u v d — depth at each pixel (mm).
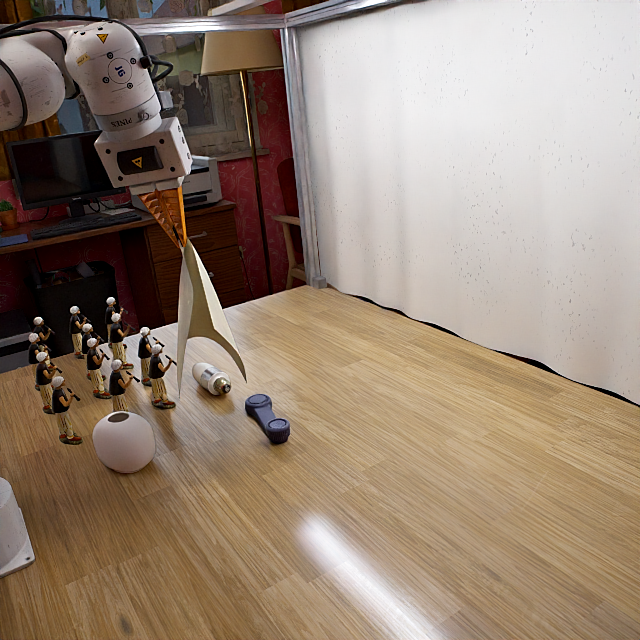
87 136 2558
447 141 1108
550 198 962
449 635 567
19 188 2470
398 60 1150
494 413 932
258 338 1304
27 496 837
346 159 1385
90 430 996
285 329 1339
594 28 812
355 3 1150
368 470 826
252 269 3544
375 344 1218
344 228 1460
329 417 967
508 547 667
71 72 669
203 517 763
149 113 685
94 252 3045
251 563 681
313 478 820
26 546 731
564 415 908
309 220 1550
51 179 2527
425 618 588
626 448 815
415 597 614
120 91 652
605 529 677
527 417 912
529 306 1060
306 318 1390
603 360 954
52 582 677
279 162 3446
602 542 659
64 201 2579
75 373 1218
